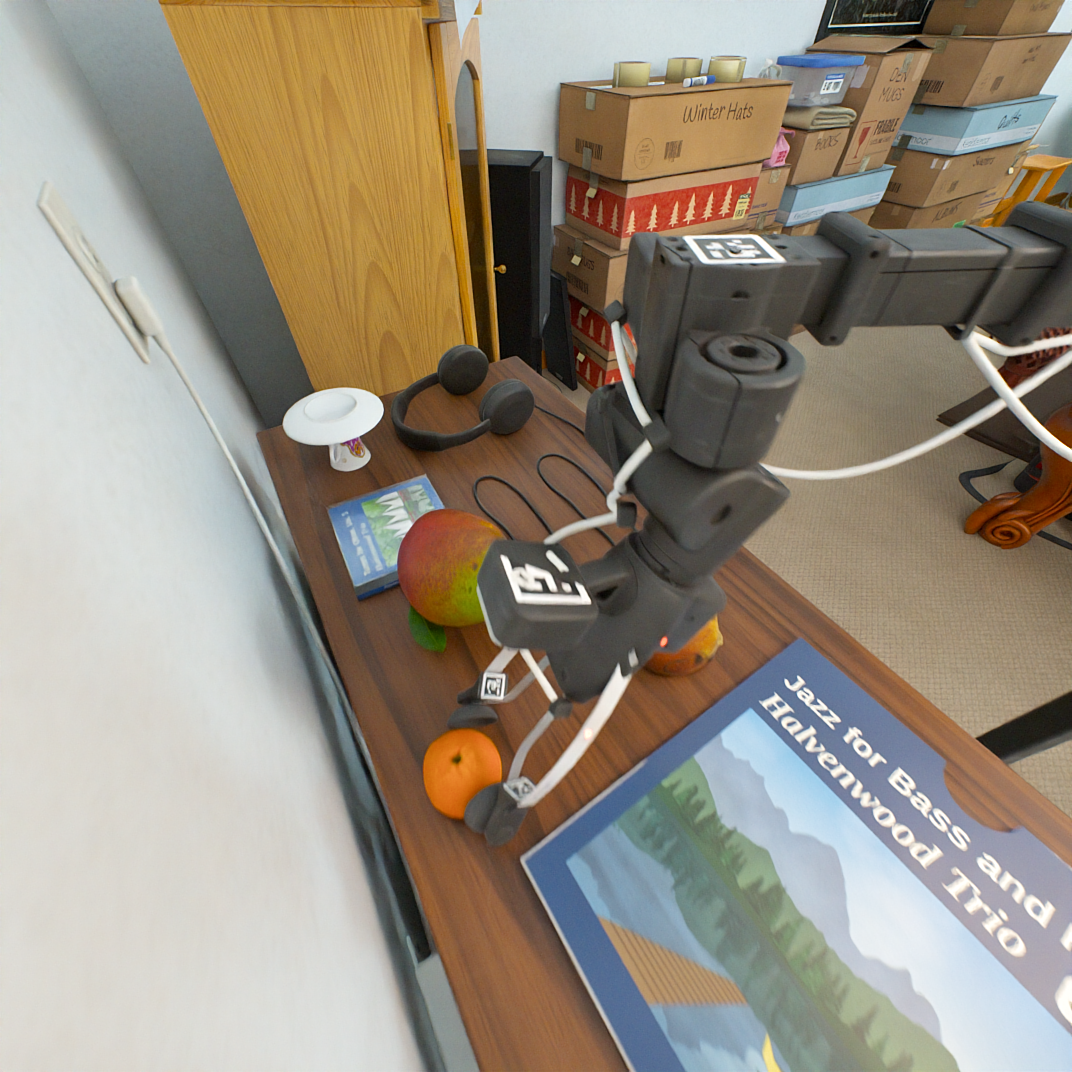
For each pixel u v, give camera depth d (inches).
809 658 16.97
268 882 8.23
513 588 8.31
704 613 10.43
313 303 39.91
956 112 78.39
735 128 58.24
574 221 67.68
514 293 62.75
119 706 6.37
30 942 3.91
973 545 58.07
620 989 11.26
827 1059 10.54
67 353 10.01
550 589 8.68
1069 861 13.20
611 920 12.10
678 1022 10.90
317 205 34.67
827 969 11.50
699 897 12.41
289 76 29.64
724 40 67.29
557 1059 10.71
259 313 58.47
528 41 55.49
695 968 11.50
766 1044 10.68
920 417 76.27
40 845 4.37
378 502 22.21
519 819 12.28
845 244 8.40
